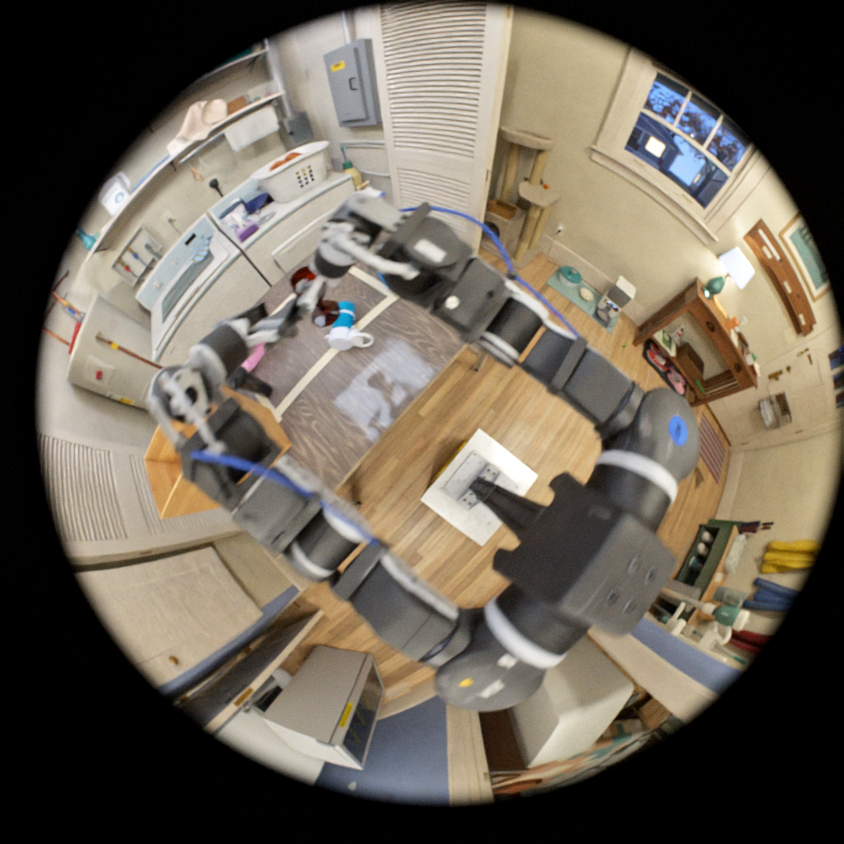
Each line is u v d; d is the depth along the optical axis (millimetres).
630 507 142
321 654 838
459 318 221
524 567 173
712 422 1372
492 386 1440
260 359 636
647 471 148
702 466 1267
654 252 1010
